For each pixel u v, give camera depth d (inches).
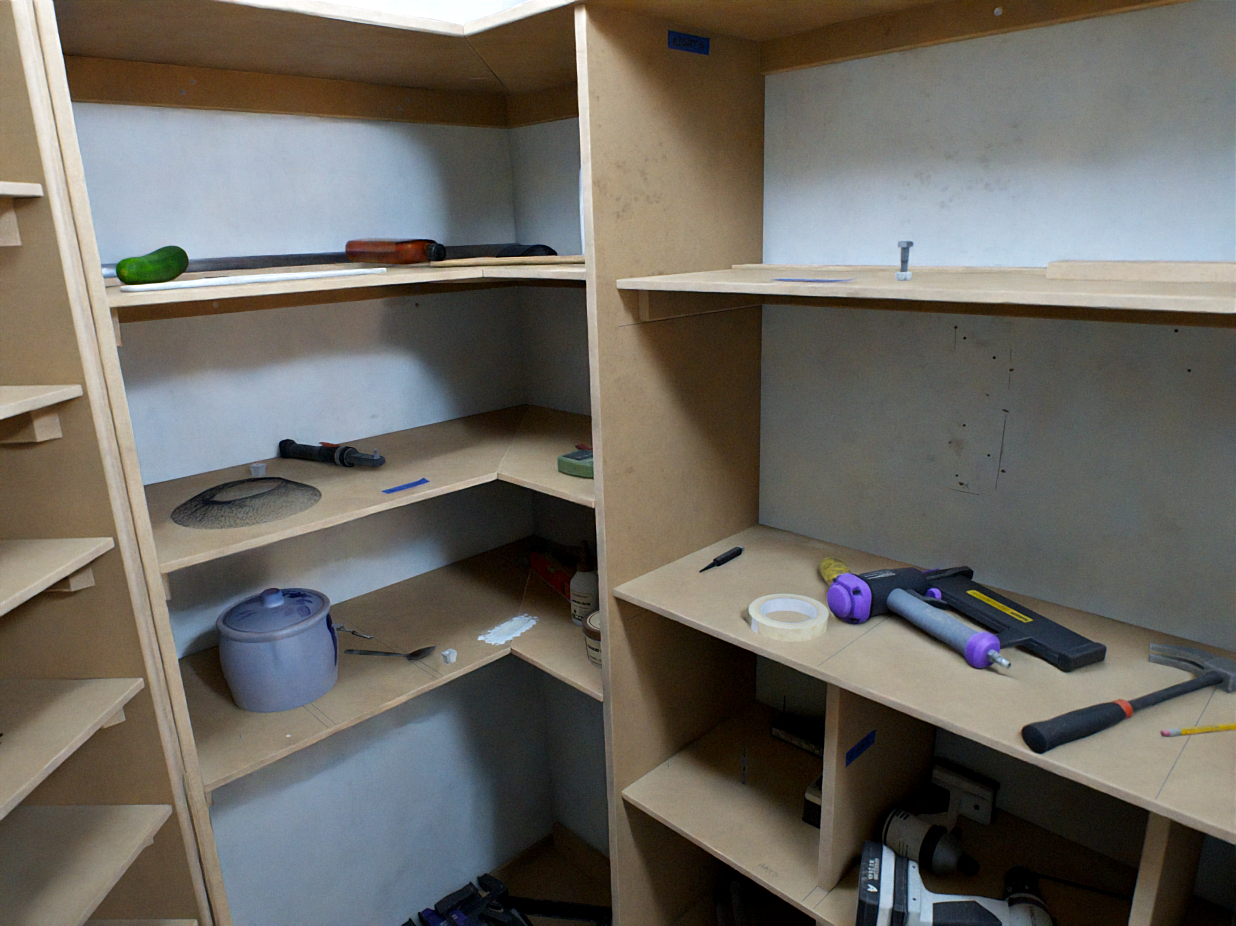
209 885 45.93
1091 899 44.81
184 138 54.23
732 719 62.75
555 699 85.83
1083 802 48.29
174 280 51.22
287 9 41.22
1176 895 38.58
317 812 70.14
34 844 41.01
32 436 37.56
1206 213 38.15
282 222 59.69
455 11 66.38
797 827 51.22
